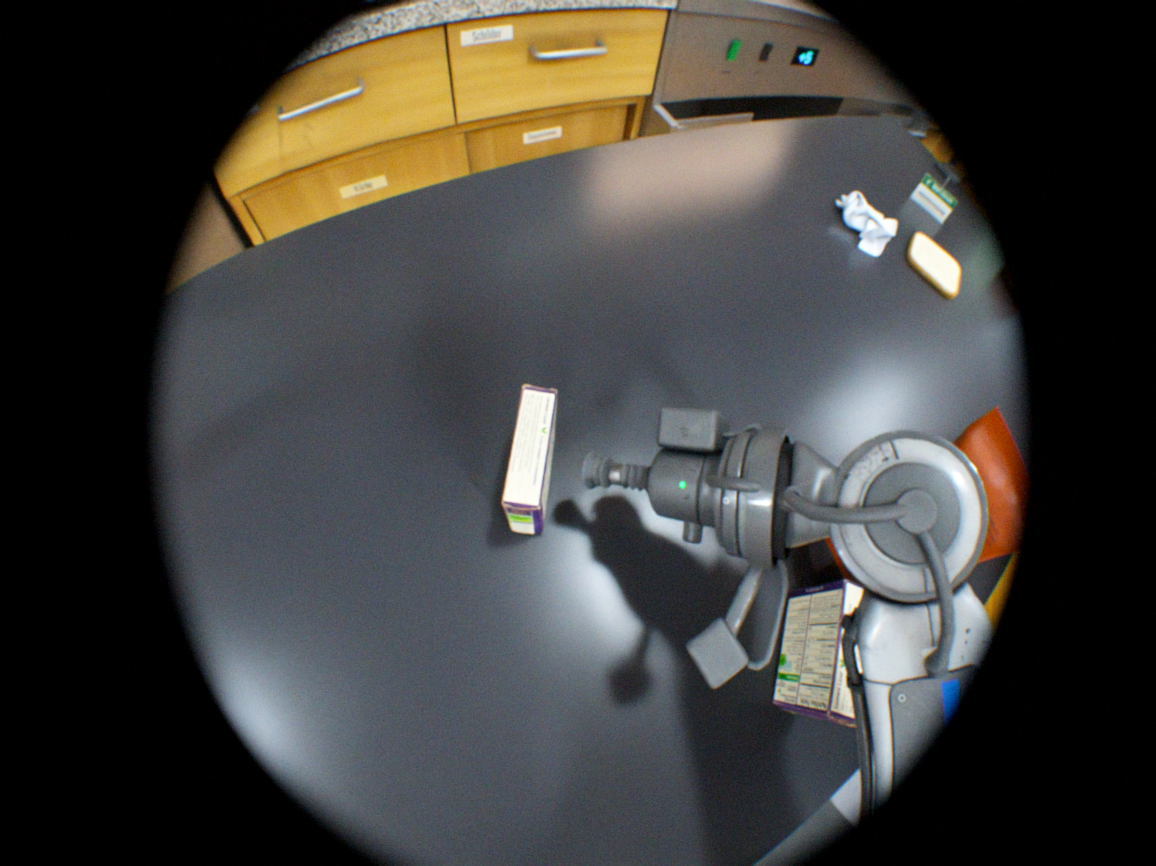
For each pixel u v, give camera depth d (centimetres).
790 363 42.8
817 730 28.4
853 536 15.8
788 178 58.2
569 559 31.9
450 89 58.2
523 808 24.7
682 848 24.4
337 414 34.5
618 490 34.7
